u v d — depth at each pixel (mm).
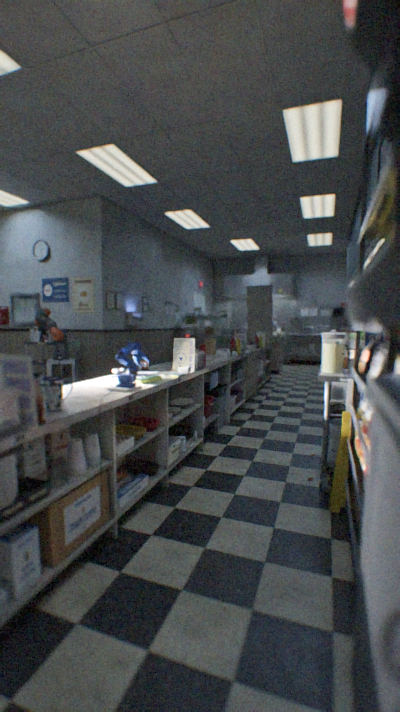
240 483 2463
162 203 5853
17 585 1225
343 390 3093
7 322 6350
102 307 5649
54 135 3701
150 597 1409
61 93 3006
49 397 1416
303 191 5252
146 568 1583
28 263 6101
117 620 1292
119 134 3693
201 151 4063
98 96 3054
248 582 1499
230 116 3355
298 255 10094
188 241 8533
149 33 2365
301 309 10258
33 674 1073
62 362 4885
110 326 5885
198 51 2529
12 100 3089
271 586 1475
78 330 5834
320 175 4672
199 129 3594
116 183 5011
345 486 1946
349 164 4327
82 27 2308
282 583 1492
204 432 3269
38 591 1292
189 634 1236
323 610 1343
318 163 4322
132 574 1542
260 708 982
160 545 1754
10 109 3224
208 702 999
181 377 2492
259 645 1191
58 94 3012
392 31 451
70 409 1495
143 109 3244
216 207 6036
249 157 4199
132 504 1946
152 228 7131
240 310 10904
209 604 1376
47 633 1227
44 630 1239
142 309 6892
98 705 985
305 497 2261
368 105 1705
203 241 8523
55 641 1195
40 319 4965
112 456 1753
